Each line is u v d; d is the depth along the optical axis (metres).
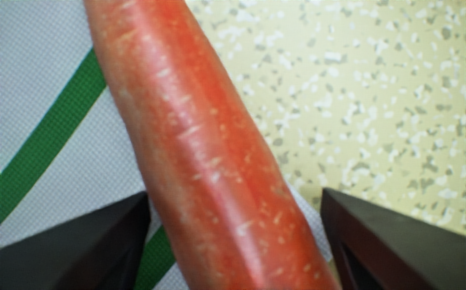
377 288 0.117
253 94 0.157
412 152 0.159
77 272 0.092
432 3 0.154
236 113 0.129
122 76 0.125
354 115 0.158
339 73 0.156
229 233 0.122
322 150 0.159
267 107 0.157
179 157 0.122
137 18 0.123
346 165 0.159
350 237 0.119
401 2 0.154
